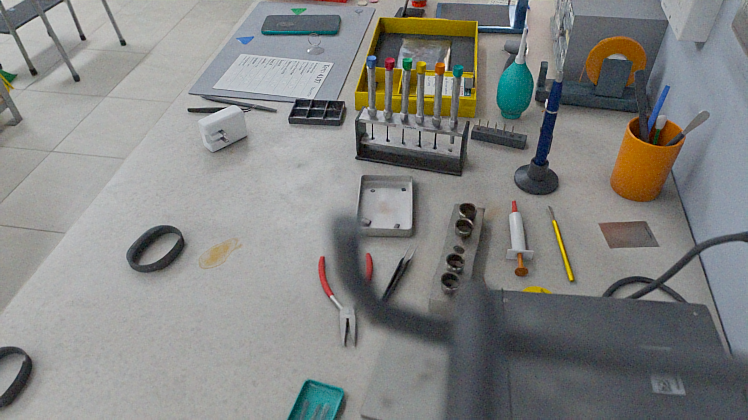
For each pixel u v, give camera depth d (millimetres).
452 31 1123
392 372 572
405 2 1164
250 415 549
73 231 742
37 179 2049
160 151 868
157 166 841
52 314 643
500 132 862
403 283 667
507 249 682
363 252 118
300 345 607
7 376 585
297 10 1231
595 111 928
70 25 2999
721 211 654
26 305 653
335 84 1000
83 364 594
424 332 130
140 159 854
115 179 820
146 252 712
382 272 681
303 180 811
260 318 634
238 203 777
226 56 1084
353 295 123
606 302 513
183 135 898
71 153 2165
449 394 101
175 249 697
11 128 2295
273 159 848
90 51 2777
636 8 931
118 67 2653
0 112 2227
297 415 546
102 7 3164
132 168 838
